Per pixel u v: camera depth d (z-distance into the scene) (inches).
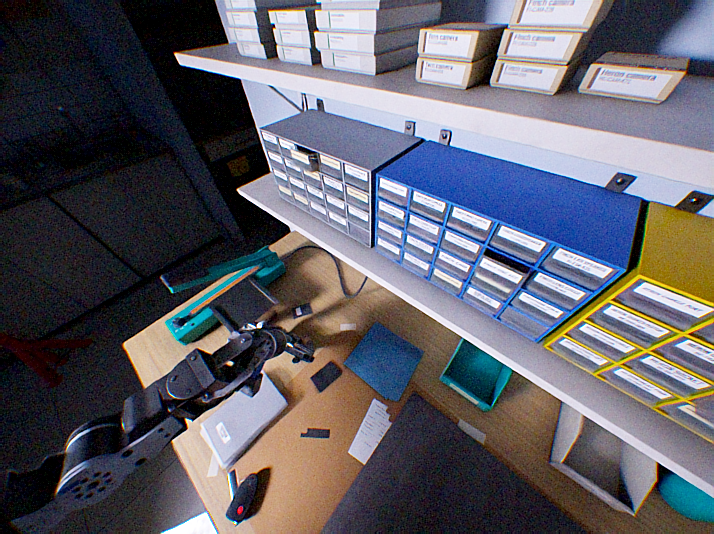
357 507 16.53
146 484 44.71
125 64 49.29
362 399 20.94
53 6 54.12
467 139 15.25
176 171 67.41
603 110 6.77
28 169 57.00
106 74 63.90
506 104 7.39
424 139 17.10
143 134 65.95
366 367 22.53
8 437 50.40
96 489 11.41
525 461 17.82
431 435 19.02
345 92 9.98
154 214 68.33
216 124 75.75
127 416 12.66
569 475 16.90
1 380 58.24
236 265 25.55
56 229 55.31
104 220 60.87
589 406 11.54
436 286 16.47
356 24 9.55
